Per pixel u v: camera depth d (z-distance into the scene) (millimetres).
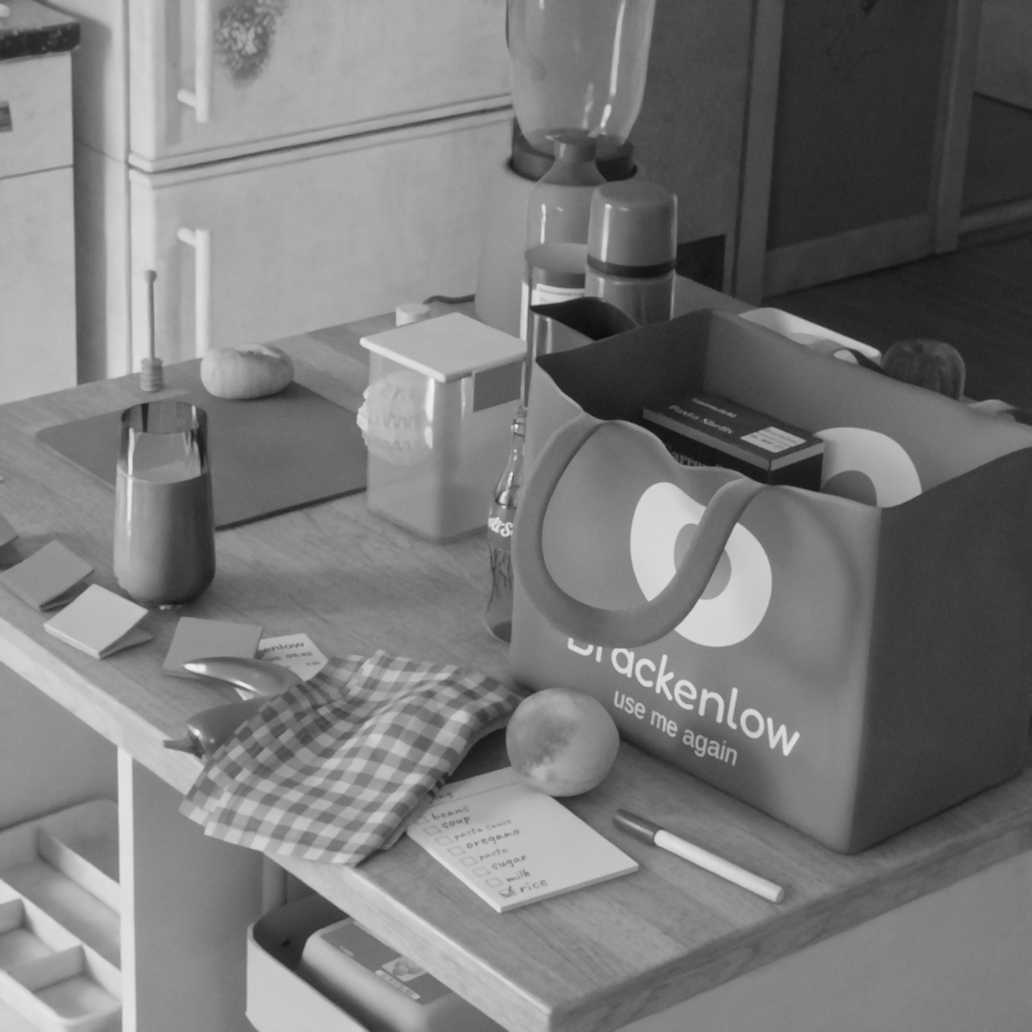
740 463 2062
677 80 5107
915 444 2053
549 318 2224
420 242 4116
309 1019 2127
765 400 2134
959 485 1890
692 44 5100
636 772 2023
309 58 3886
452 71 4047
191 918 2219
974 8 5692
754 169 5360
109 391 2612
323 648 2174
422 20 3984
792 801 1955
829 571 1883
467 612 2238
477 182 4145
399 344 2333
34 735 2699
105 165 3867
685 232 5246
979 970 2037
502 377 2312
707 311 2156
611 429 1980
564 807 1966
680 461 2106
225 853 2218
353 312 4083
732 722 1985
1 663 2647
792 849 1938
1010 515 1942
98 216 3911
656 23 5029
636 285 2358
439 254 4146
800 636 1925
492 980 1794
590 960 1806
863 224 5723
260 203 3916
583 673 2078
